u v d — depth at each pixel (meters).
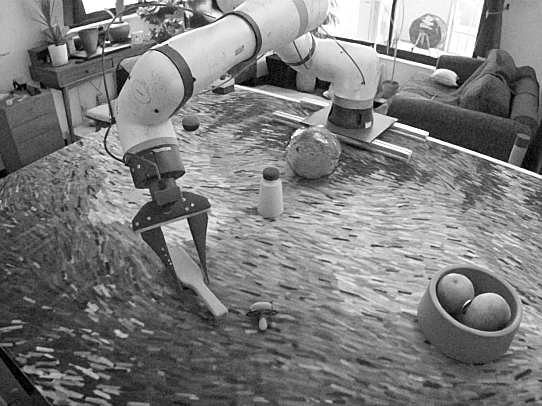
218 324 0.715
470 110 2.024
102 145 1.260
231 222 0.946
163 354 0.661
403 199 1.039
